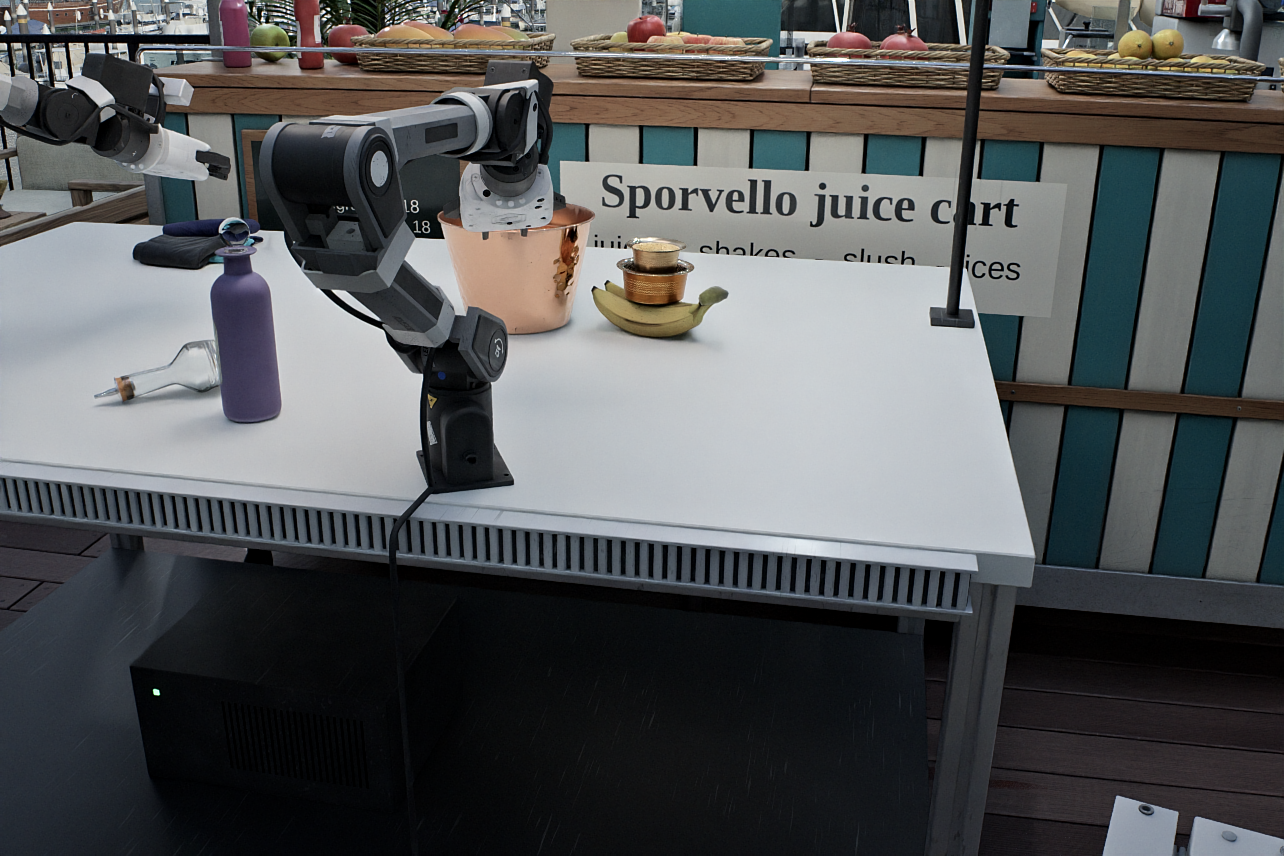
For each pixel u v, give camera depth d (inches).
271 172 34.94
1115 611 91.72
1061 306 84.82
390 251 37.19
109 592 90.27
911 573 40.52
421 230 91.10
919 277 76.32
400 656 43.76
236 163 92.55
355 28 95.80
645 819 67.28
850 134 83.37
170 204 94.58
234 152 92.14
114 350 60.55
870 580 40.78
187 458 47.63
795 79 88.32
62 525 48.48
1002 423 52.30
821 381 57.23
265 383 50.89
